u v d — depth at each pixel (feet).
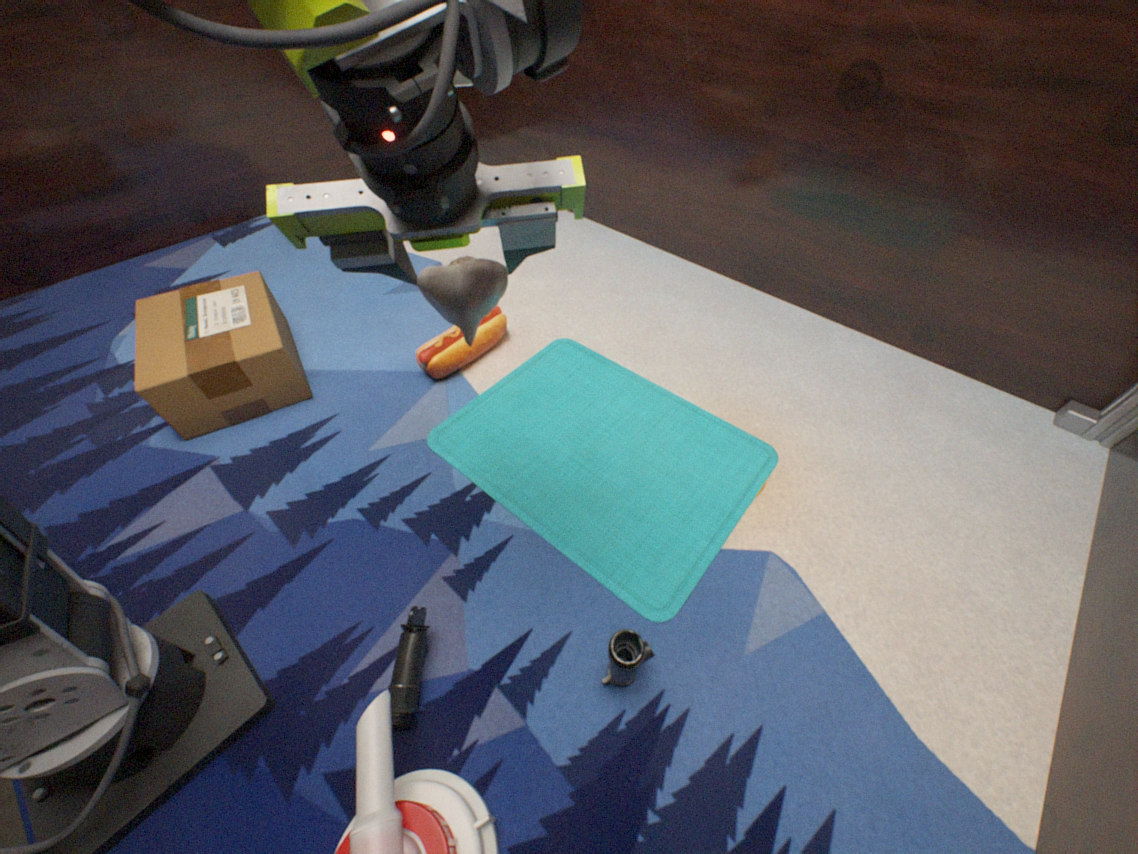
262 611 1.477
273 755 1.235
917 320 2.221
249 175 3.068
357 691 1.332
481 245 2.999
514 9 0.630
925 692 1.343
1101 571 1.517
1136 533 1.482
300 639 1.423
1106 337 1.822
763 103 2.148
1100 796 1.065
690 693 1.334
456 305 1.181
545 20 0.674
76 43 2.313
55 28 2.249
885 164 1.974
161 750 1.201
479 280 1.164
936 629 1.457
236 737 1.248
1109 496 1.731
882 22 1.750
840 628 1.455
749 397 2.115
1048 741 1.271
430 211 0.811
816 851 1.121
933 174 1.890
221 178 2.970
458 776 1.207
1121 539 1.526
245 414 1.974
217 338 1.896
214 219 3.048
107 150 2.558
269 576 1.551
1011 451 1.922
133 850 1.117
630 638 1.202
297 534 1.652
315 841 1.126
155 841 1.127
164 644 1.216
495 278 1.184
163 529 1.662
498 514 1.709
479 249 2.966
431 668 1.372
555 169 0.946
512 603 1.497
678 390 2.142
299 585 1.532
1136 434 1.826
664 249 2.959
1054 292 1.847
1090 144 1.584
